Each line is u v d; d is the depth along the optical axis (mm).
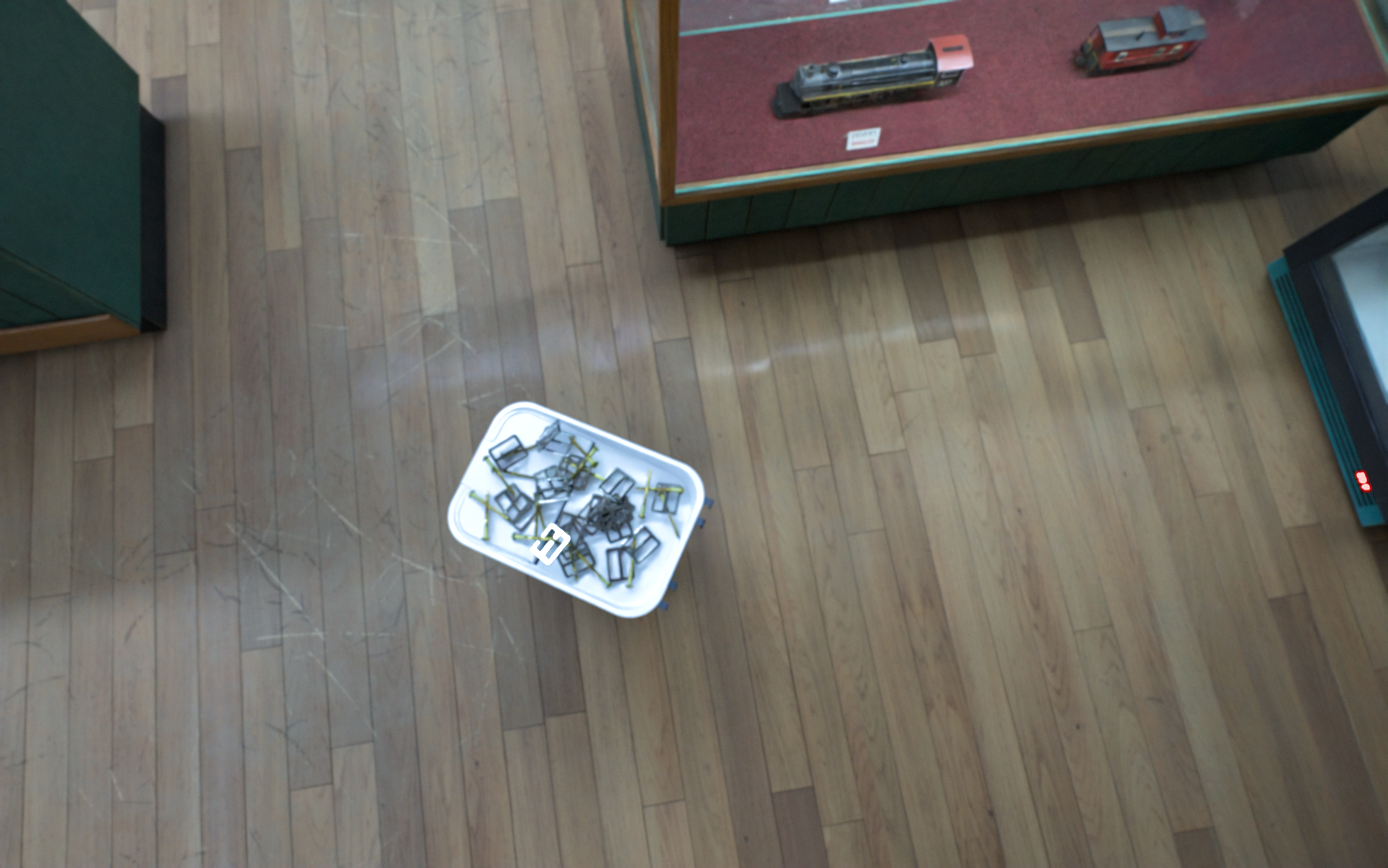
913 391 1618
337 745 1440
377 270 1665
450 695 1463
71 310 1401
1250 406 1621
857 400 1612
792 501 1560
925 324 1653
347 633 1487
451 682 1469
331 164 1722
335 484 1554
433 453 1573
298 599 1501
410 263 1669
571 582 1052
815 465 1578
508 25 1815
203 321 1632
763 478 1570
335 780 1426
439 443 1578
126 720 1445
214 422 1581
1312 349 1581
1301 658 1502
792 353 1634
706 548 1535
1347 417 1492
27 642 1475
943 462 1584
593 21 1820
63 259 1334
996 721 1467
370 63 1785
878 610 1512
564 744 1446
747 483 1568
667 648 1489
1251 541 1554
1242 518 1565
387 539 1530
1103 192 1734
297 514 1539
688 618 1503
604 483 1064
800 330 1646
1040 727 1465
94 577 1505
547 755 1441
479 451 1087
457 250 1679
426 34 1806
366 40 1799
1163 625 1513
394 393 1601
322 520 1537
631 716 1459
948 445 1592
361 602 1501
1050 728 1465
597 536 1066
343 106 1758
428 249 1678
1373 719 1477
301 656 1476
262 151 1728
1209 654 1502
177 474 1555
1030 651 1498
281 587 1506
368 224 1690
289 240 1678
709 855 1405
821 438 1591
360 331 1631
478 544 1059
